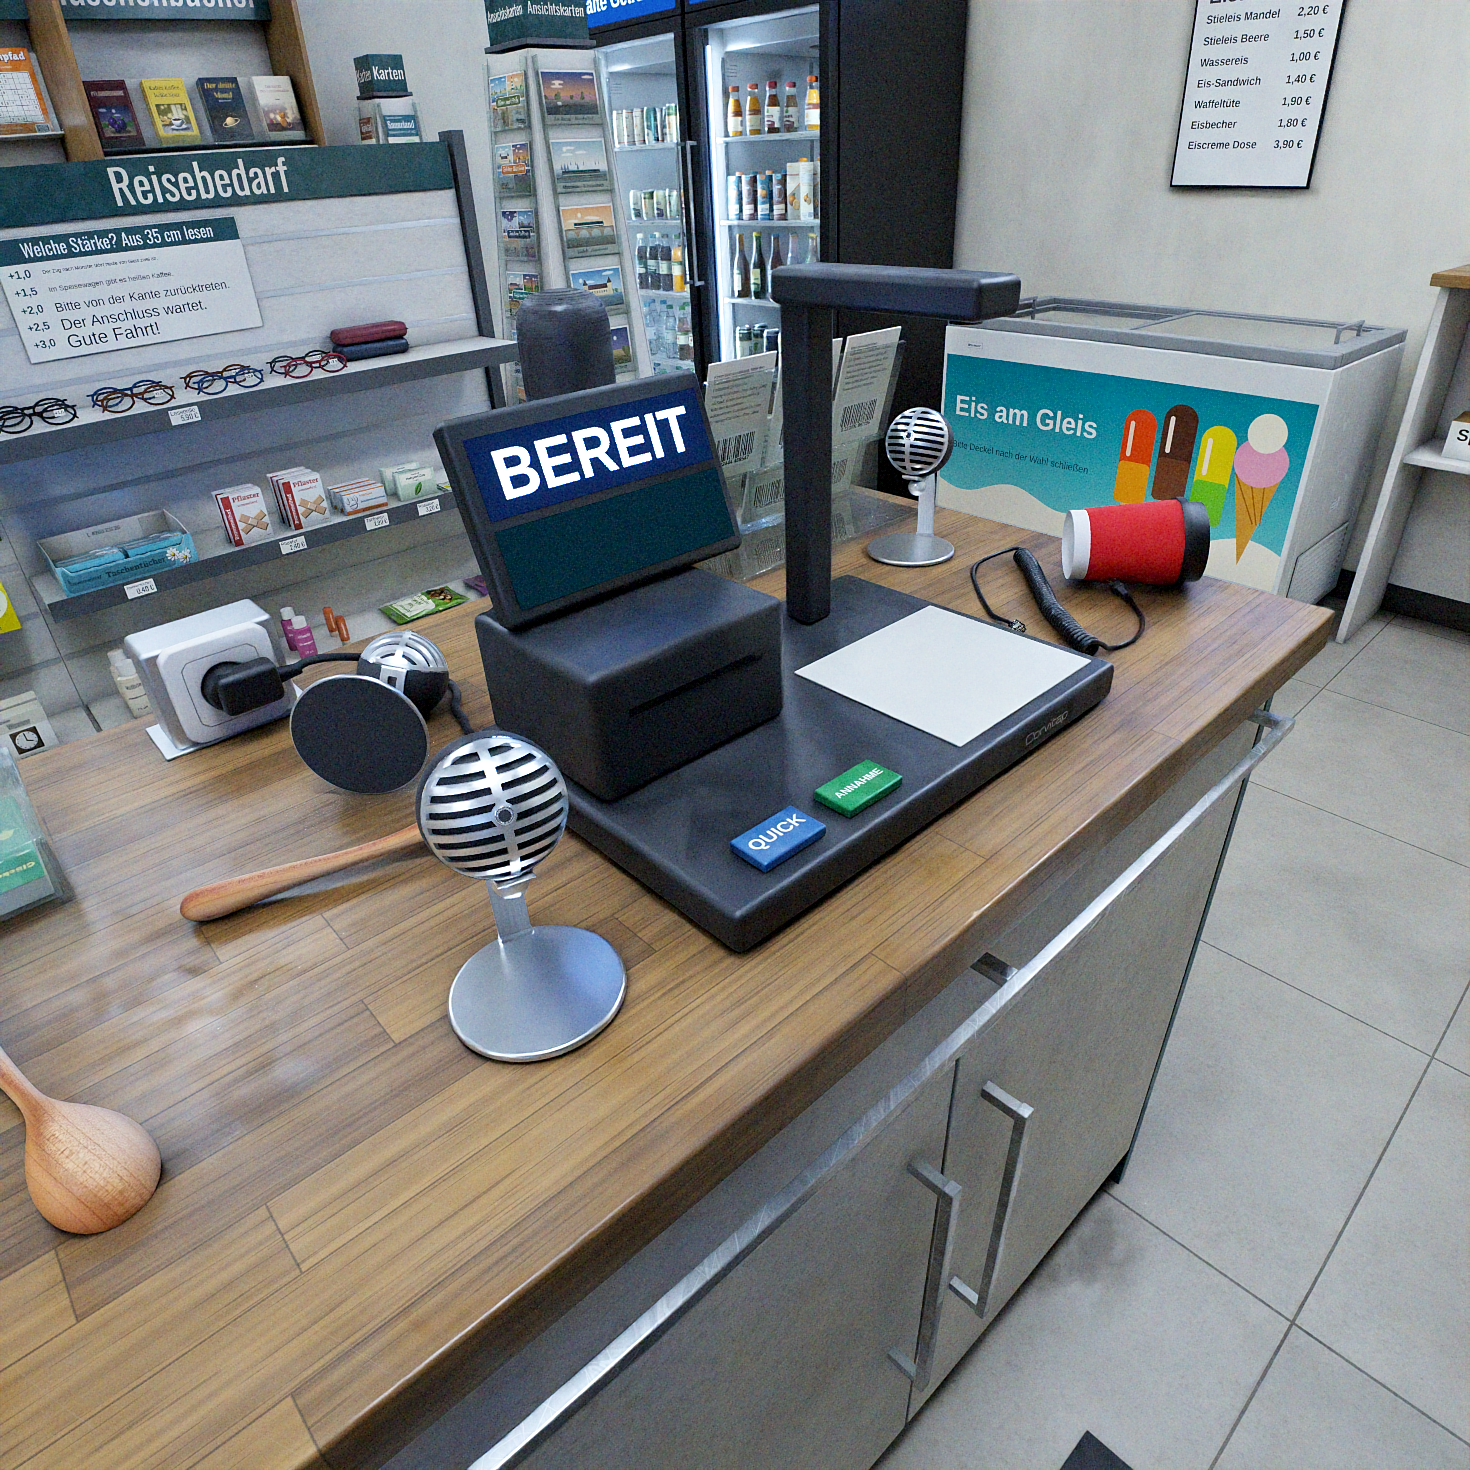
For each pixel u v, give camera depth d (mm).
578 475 595
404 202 1936
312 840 613
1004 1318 1197
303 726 623
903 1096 523
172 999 495
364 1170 405
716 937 522
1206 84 2732
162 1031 476
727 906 497
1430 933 1746
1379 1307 1175
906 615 797
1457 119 2351
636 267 4189
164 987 503
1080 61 2983
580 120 2034
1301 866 1930
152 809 651
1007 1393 1120
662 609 606
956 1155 761
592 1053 457
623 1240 395
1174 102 2834
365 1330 346
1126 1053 1052
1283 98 2604
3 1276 364
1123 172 3032
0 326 1554
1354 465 2666
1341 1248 1246
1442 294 2261
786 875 515
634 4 3332
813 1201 594
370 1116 429
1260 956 1720
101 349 1665
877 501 1168
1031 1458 1058
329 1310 353
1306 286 2779
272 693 713
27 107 2588
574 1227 380
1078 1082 949
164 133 2712
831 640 762
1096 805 612
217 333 1791
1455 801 2095
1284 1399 1092
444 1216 386
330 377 1775
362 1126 424
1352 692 2534
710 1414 613
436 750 704
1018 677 692
